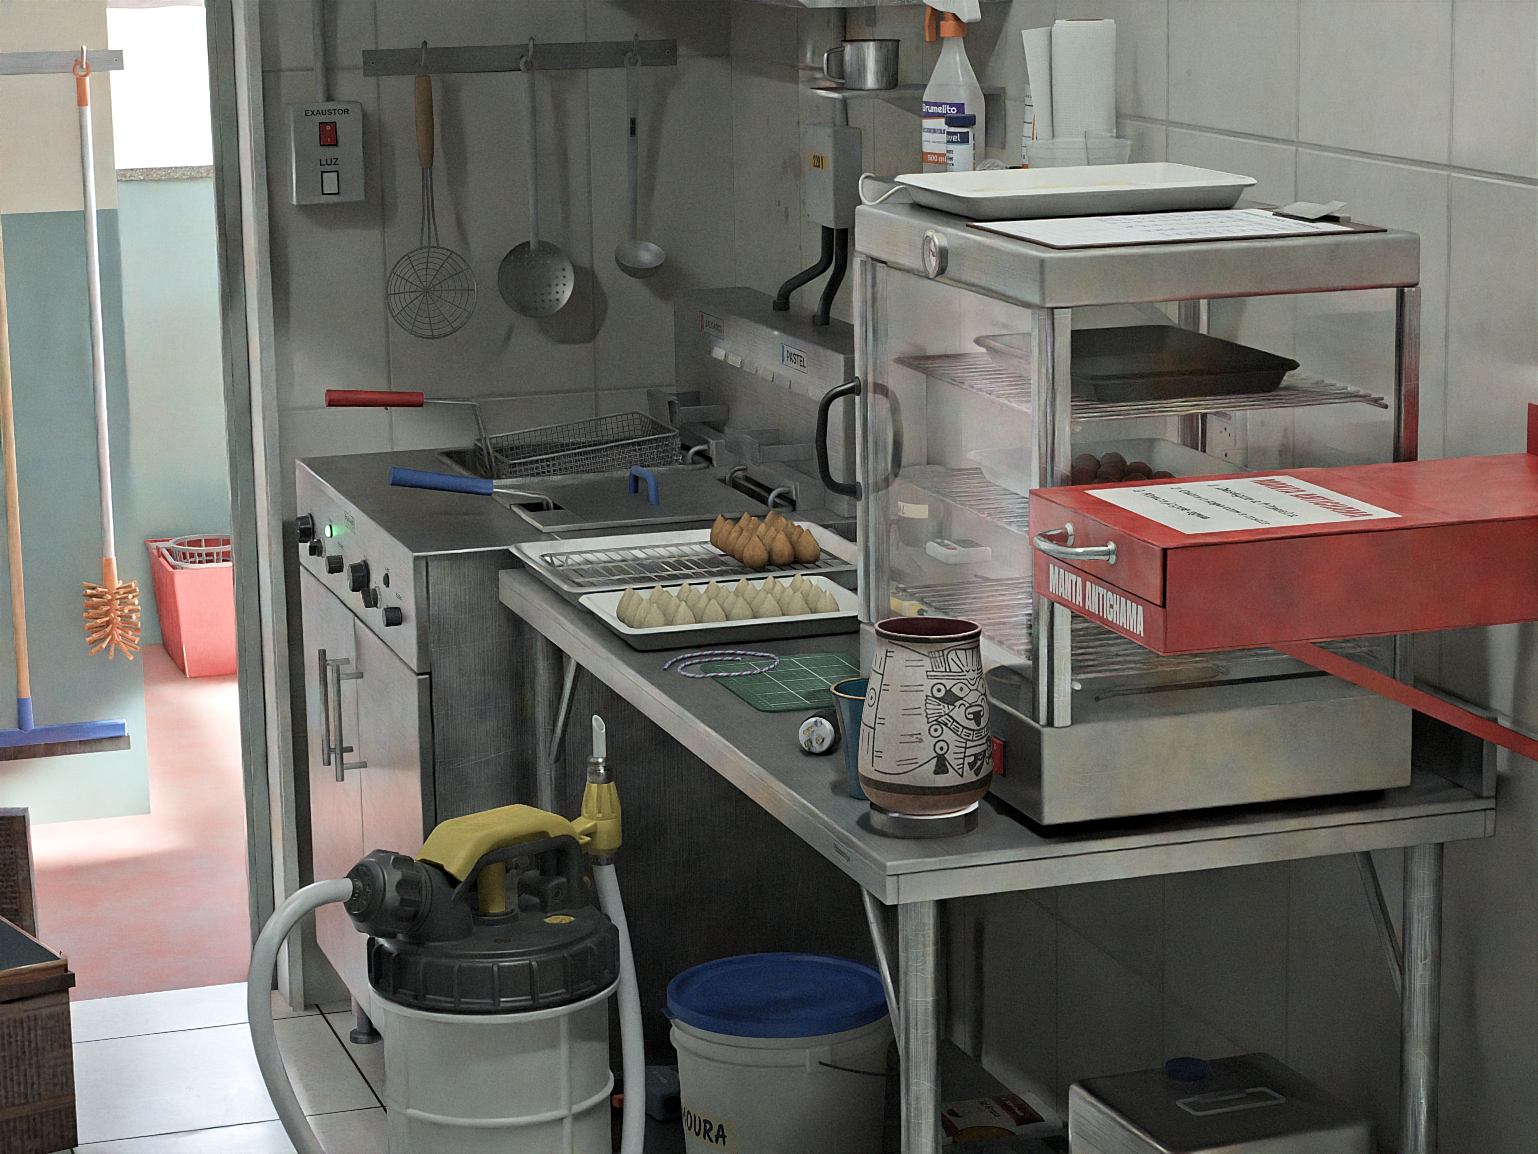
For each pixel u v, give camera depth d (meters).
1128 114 4.155
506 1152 3.893
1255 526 2.995
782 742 3.667
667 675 3.973
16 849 5.296
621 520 4.736
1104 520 3.037
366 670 4.936
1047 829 3.326
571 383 5.602
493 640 4.643
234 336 5.512
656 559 4.508
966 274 3.361
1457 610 3.028
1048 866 3.277
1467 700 3.495
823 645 4.109
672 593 4.294
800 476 4.878
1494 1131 3.512
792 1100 4.131
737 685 3.905
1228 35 3.885
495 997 3.841
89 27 6.494
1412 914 3.455
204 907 6.190
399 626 4.700
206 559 8.238
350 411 5.499
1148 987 4.302
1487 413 3.413
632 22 5.524
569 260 5.564
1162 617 2.943
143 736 6.770
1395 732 3.388
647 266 5.572
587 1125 3.943
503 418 5.578
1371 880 3.561
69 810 6.752
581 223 5.559
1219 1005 4.110
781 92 5.358
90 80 6.512
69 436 6.621
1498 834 3.457
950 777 3.281
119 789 6.775
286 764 5.541
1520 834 3.416
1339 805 3.391
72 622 6.687
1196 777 3.330
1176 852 3.316
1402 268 3.299
